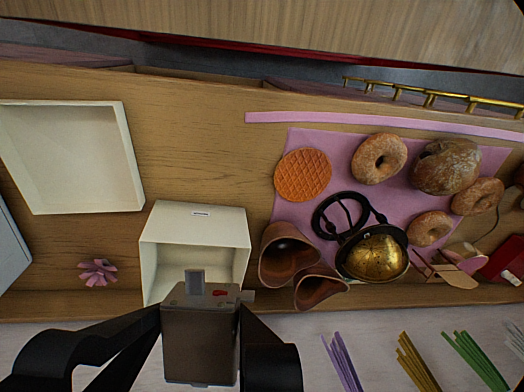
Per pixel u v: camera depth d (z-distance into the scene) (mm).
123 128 301
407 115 352
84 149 324
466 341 415
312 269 423
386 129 360
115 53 1002
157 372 376
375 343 458
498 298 574
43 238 395
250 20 357
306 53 960
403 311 529
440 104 785
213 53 1042
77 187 352
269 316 482
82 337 86
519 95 1304
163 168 353
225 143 344
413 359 378
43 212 343
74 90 287
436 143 370
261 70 1098
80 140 317
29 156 321
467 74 1212
